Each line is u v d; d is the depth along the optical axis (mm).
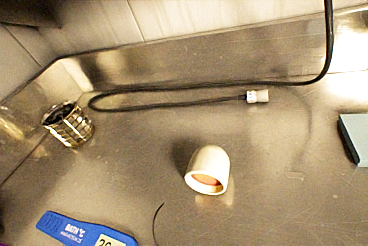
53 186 384
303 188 263
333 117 327
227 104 416
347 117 302
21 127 460
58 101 546
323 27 344
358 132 281
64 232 295
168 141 387
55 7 453
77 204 340
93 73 559
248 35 383
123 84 564
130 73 527
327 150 290
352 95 348
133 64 502
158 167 350
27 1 419
